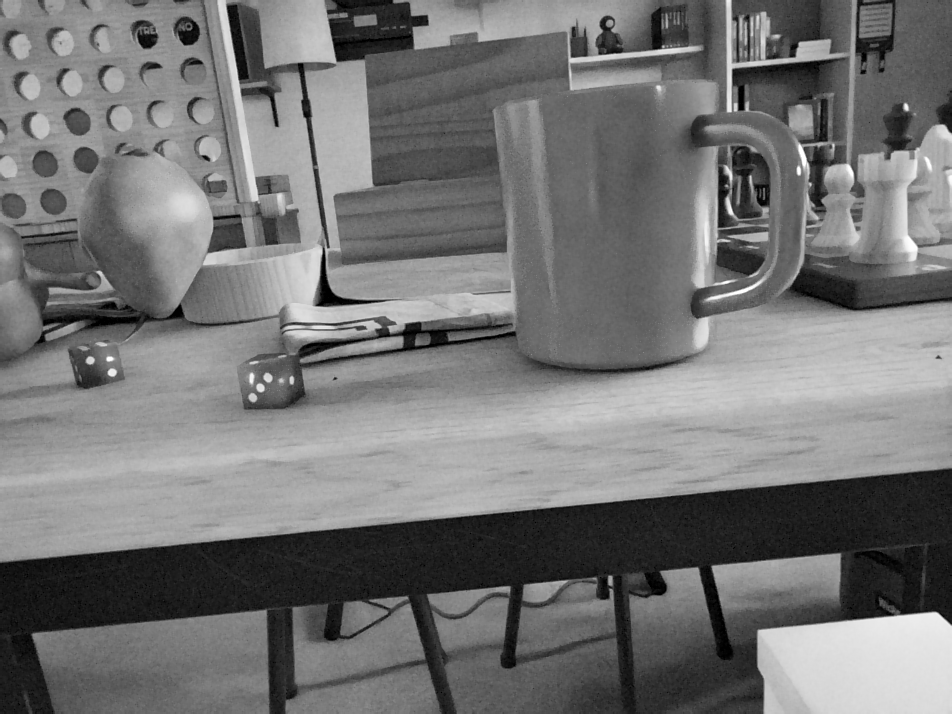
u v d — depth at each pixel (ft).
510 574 0.876
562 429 0.699
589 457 0.706
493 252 1.995
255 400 0.829
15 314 1.146
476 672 3.954
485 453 0.702
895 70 10.474
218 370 1.025
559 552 0.871
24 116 1.972
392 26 10.034
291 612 3.719
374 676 3.998
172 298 1.262
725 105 9.682
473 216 1.975
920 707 2.273
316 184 9.671
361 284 1.637
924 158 1.226
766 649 2.627
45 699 2.885
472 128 2.389
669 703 3.599
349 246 2.036
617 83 10.413
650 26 10.233
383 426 0.736
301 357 0.998
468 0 9.861
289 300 1.379
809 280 1.121
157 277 1.219
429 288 1.504
